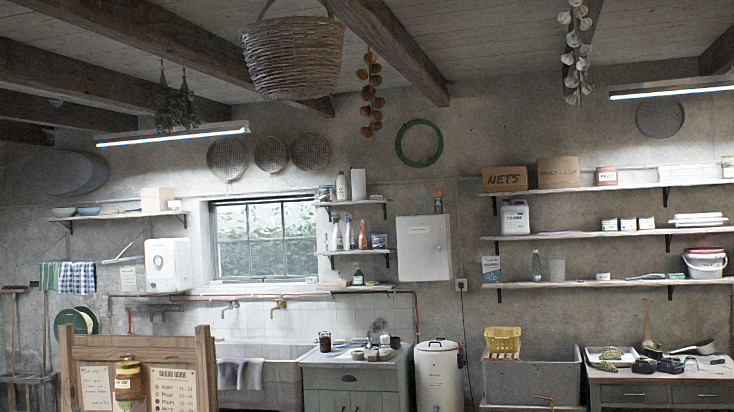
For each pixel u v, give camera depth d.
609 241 4.227
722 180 3.817
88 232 5.374
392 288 4.454
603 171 4.054
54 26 2.756
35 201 5.528
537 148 4.350
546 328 4.345
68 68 3.260
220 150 5.018
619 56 3.967
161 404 2.308
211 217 5.213
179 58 2.747
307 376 4.212
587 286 4.268
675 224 4.014
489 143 4.440
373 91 2.875
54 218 5.132
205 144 5.054
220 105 4.832
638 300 4.179
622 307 4.207
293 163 4.762
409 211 4.602
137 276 5.242
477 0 2.738
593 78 4.244
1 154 5.630
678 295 4.110
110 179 5.307
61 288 4.769
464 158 4.489
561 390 3.806
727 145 4.021
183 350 2.256
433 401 4.155
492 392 3.921
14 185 5.591
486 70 4.202
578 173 4.062
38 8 2.000
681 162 4.080
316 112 4.459
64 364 2.374
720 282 3.825
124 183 5.268
